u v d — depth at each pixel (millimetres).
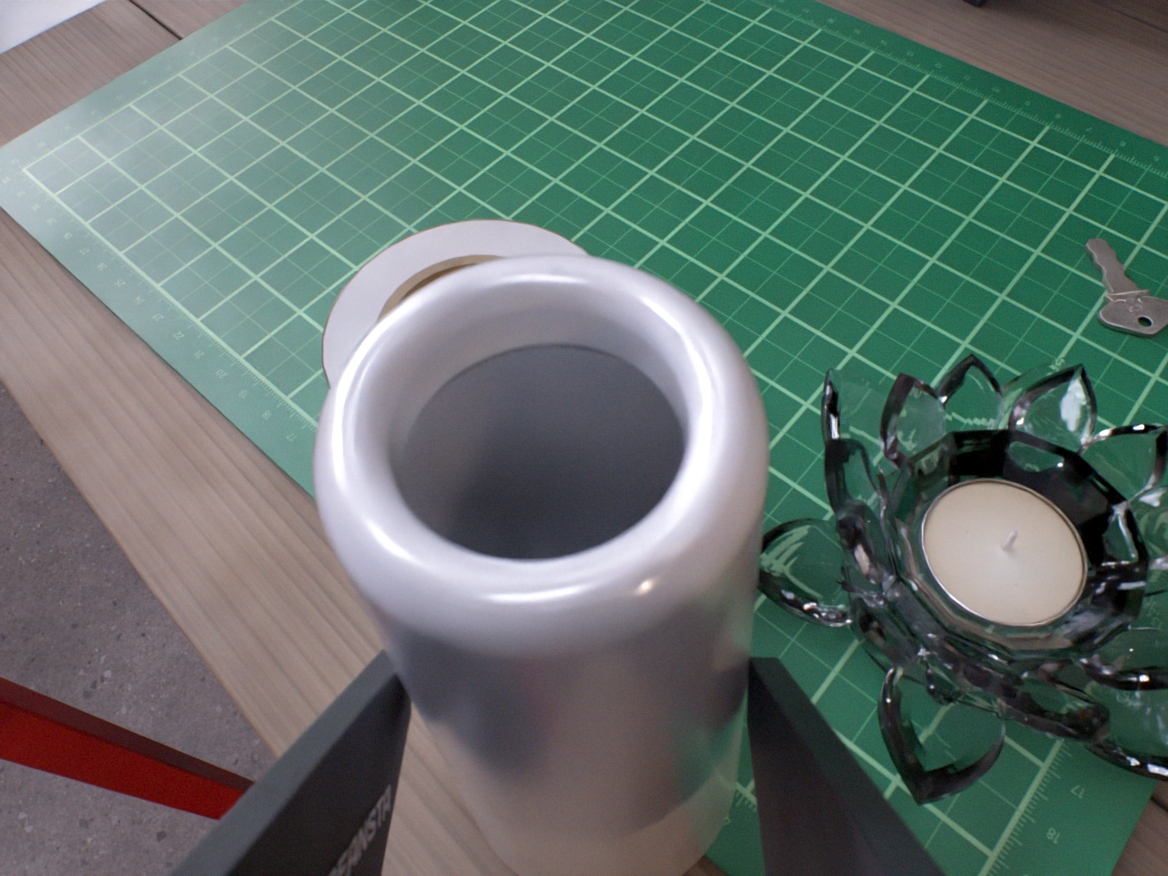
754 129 314
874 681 205
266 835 69
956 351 256
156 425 260
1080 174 293
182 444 256
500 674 66
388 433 72
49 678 1003
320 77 346
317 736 90
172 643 1018
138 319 280
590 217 294
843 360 256
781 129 313
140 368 273
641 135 315
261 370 266
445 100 333
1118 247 274
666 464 102
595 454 111
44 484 1149
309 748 86
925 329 261
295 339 272
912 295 268
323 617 224
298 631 222
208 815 574
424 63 347
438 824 196
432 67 345
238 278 288
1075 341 255
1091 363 251
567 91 332
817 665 208
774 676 115
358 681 109
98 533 1104
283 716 211
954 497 206
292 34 363
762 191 296
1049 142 302
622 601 61
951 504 205
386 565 63
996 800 189
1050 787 190
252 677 216
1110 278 264
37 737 396
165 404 264
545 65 341
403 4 371
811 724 96
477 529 120
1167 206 283
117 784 469
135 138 332
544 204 298
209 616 226
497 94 333
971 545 199
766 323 265
